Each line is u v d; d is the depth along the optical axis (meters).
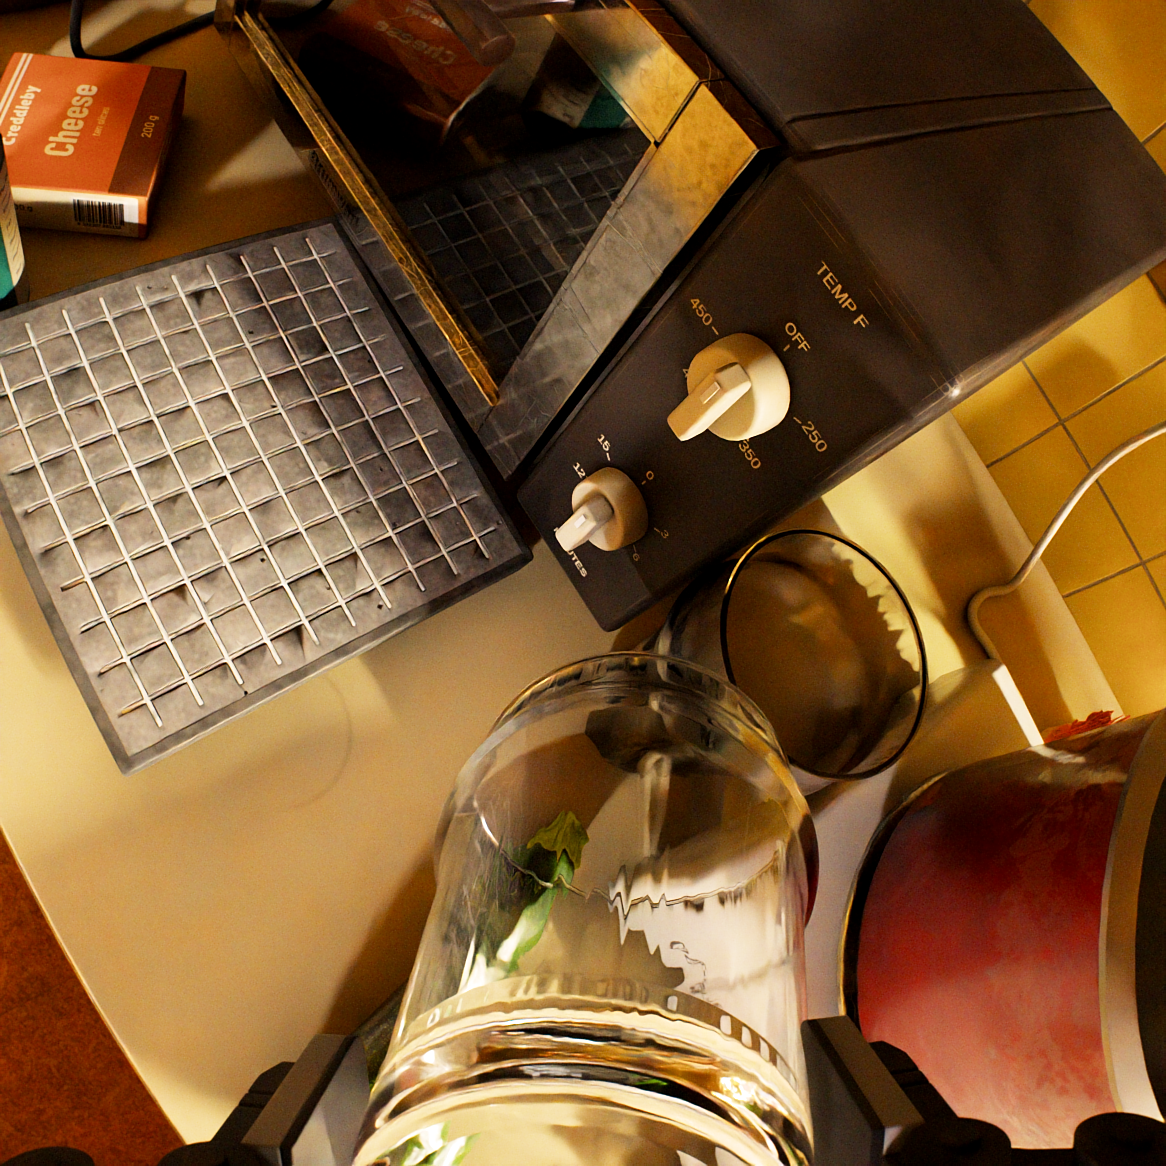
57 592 0.297
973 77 0.278
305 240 0.396
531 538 0.422
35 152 0.353
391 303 0.438
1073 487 0.527
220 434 0.348
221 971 0.304
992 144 0.260
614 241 0.265
